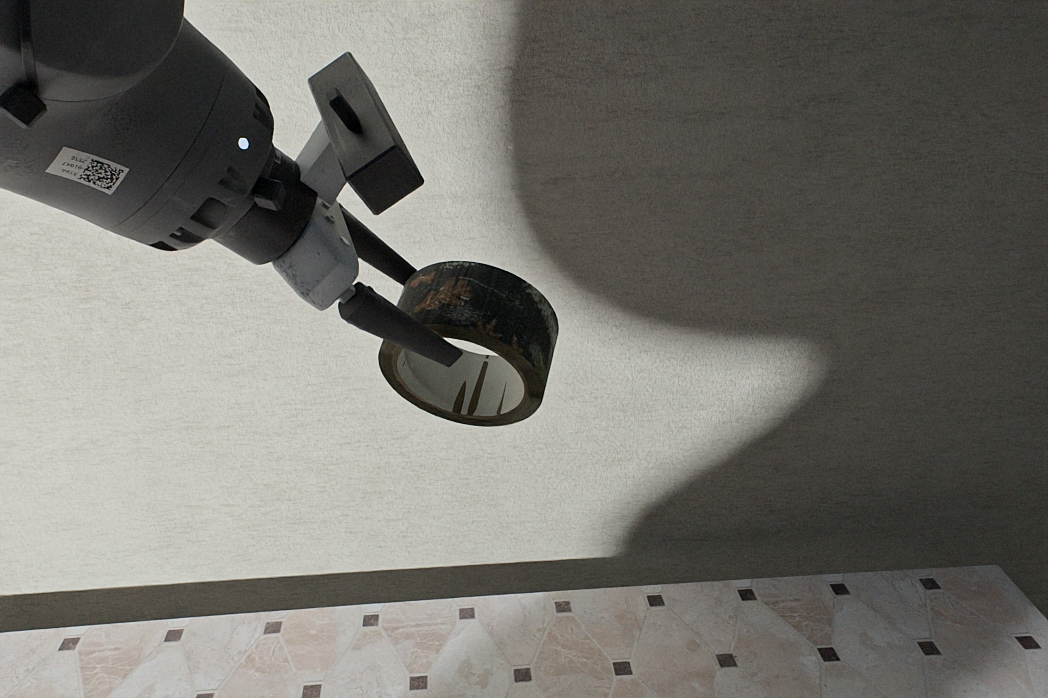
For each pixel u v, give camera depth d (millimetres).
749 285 813
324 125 445
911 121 755
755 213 782
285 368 820
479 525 916
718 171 763
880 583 879
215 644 817
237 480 871
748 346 842
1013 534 968
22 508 869
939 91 745
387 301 469
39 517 875
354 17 688
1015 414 897
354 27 691
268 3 680
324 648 809
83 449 844
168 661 799
